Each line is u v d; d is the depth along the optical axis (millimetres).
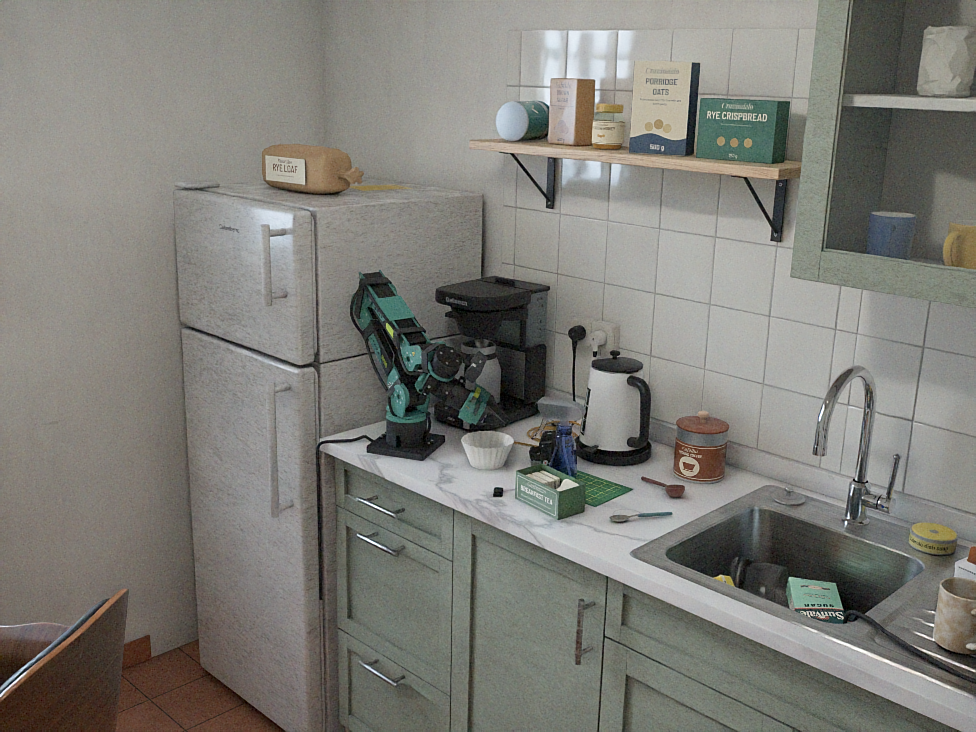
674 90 2177
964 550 1993
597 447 2384
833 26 1751
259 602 2795
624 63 2428
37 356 2781
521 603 2163
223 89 3002
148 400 3040
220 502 2848
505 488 2237
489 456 2313
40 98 2647
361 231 2512
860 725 1652
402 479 2306
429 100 2916
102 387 2931
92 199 2797
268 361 2555
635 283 2519
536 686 2176
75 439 2906
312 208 2423
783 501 2185
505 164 2749
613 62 2449
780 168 1989
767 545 2178
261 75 3079
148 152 2881
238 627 2903
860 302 2127
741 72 2221
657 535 2029
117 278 2894
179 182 2736
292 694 2758
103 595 3070
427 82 2909
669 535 2022
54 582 2952
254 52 3047
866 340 2132
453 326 2800
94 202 2803
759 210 2250
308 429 2524
